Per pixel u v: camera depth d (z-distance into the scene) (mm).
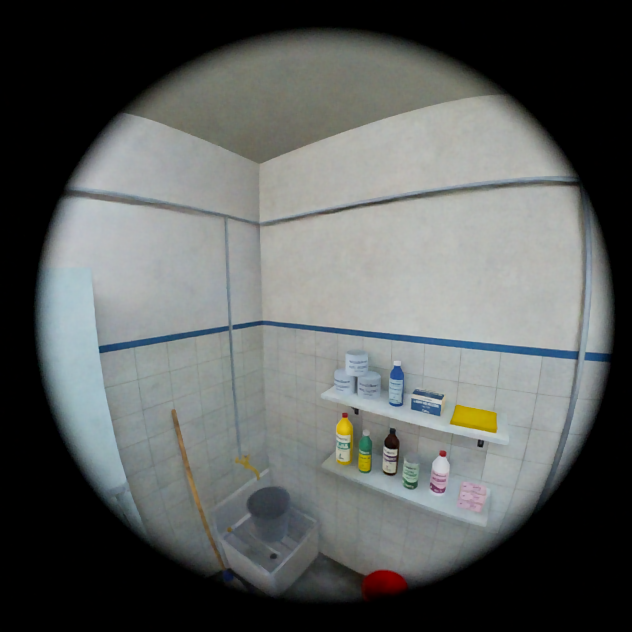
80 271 754
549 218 803
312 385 1490
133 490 1017
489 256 936
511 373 924
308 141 1305
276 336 1615
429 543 1164
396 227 1129
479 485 915
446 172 984
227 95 907
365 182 1186
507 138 837
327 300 1378
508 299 915
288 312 1547
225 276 1425
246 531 1542
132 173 971
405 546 1244
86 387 783
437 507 925
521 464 915
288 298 1535
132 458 1027
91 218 864
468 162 932
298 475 1644
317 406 1485
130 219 993
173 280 1180
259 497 1517
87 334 785
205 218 1293
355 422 1349
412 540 1218
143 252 1054
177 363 1212
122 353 999
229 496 1490
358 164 1194
